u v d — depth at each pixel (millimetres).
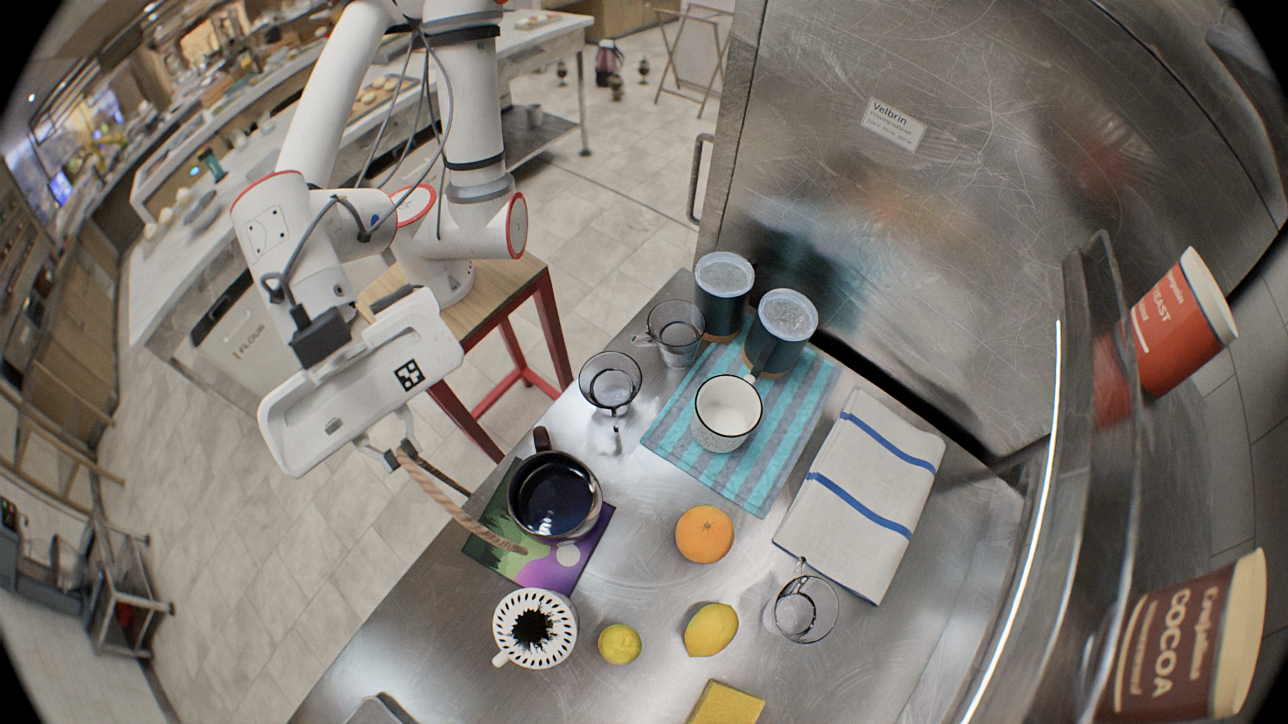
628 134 2513
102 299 1521
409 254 659
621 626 489
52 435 736
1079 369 203
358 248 359
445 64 442
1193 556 114
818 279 628
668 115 2660
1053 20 164
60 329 815
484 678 452
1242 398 116
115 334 1678
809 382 672
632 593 521
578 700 448
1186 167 133
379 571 1277
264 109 1748
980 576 484
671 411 641
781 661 478
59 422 846
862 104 383
